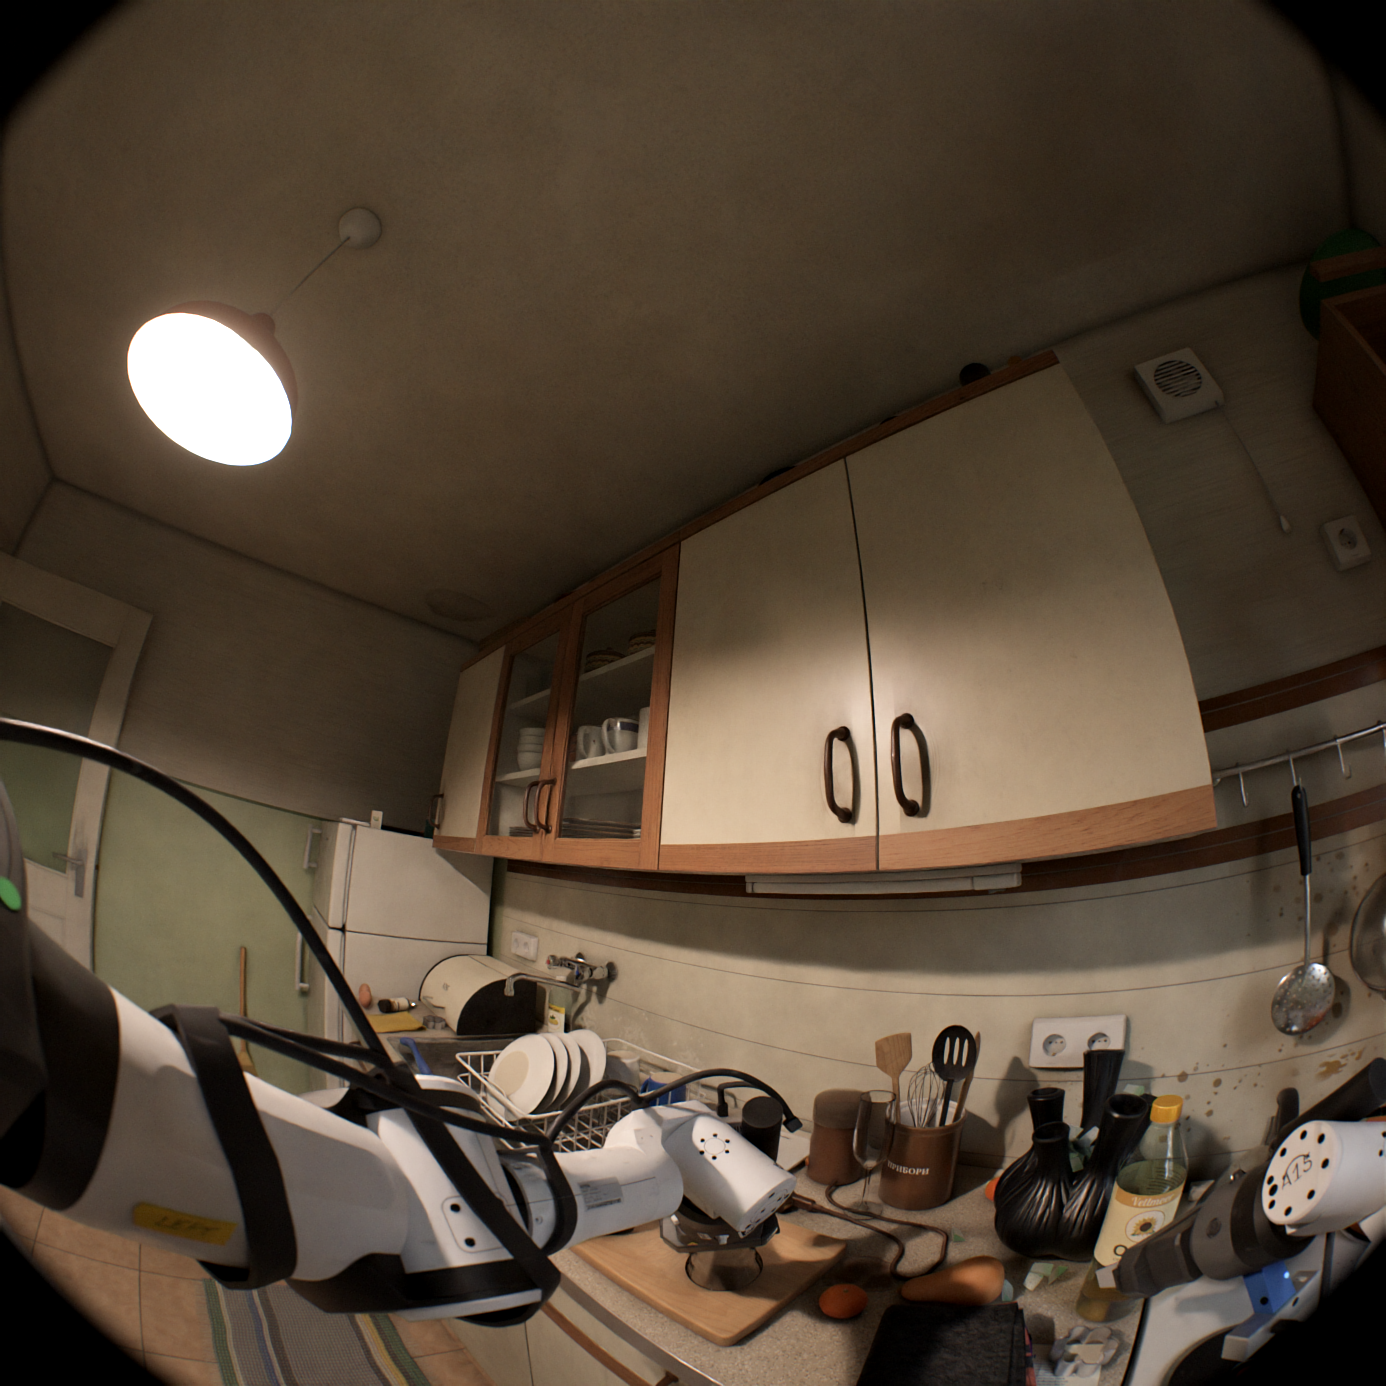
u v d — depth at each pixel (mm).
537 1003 1489
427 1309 86
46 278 374
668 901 1240
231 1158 71
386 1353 348
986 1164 536
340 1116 147
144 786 1323
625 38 412
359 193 612
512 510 1633
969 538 641
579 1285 326
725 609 947
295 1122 112
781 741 773
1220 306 573
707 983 1076
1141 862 579
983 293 821
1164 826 381
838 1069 797
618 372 1129
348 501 1544
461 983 1368
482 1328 430
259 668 1806
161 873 1290
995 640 582
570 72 466
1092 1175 308
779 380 1132
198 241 563
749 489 1507
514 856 1229
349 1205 100
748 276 876
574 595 1382
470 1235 126
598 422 1283
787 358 1069
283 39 235
